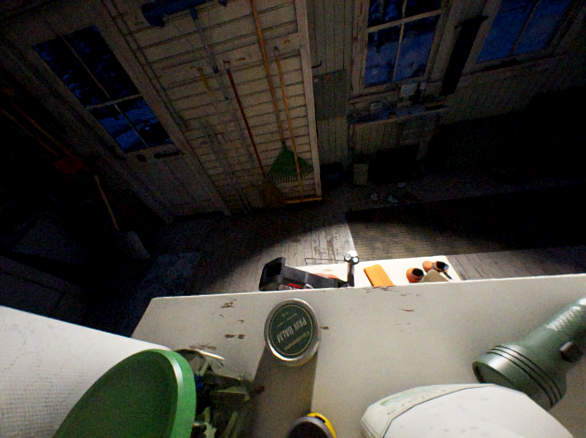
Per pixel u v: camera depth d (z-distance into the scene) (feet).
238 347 0.807
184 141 5.686
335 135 7.565
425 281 2.482
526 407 0.284
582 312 0.602
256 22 3.731
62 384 0.436
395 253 5.341
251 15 3.767
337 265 3.194
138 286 6.334
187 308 0.986
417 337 0.712
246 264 6.105
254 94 4.791
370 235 5.946
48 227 7.069
